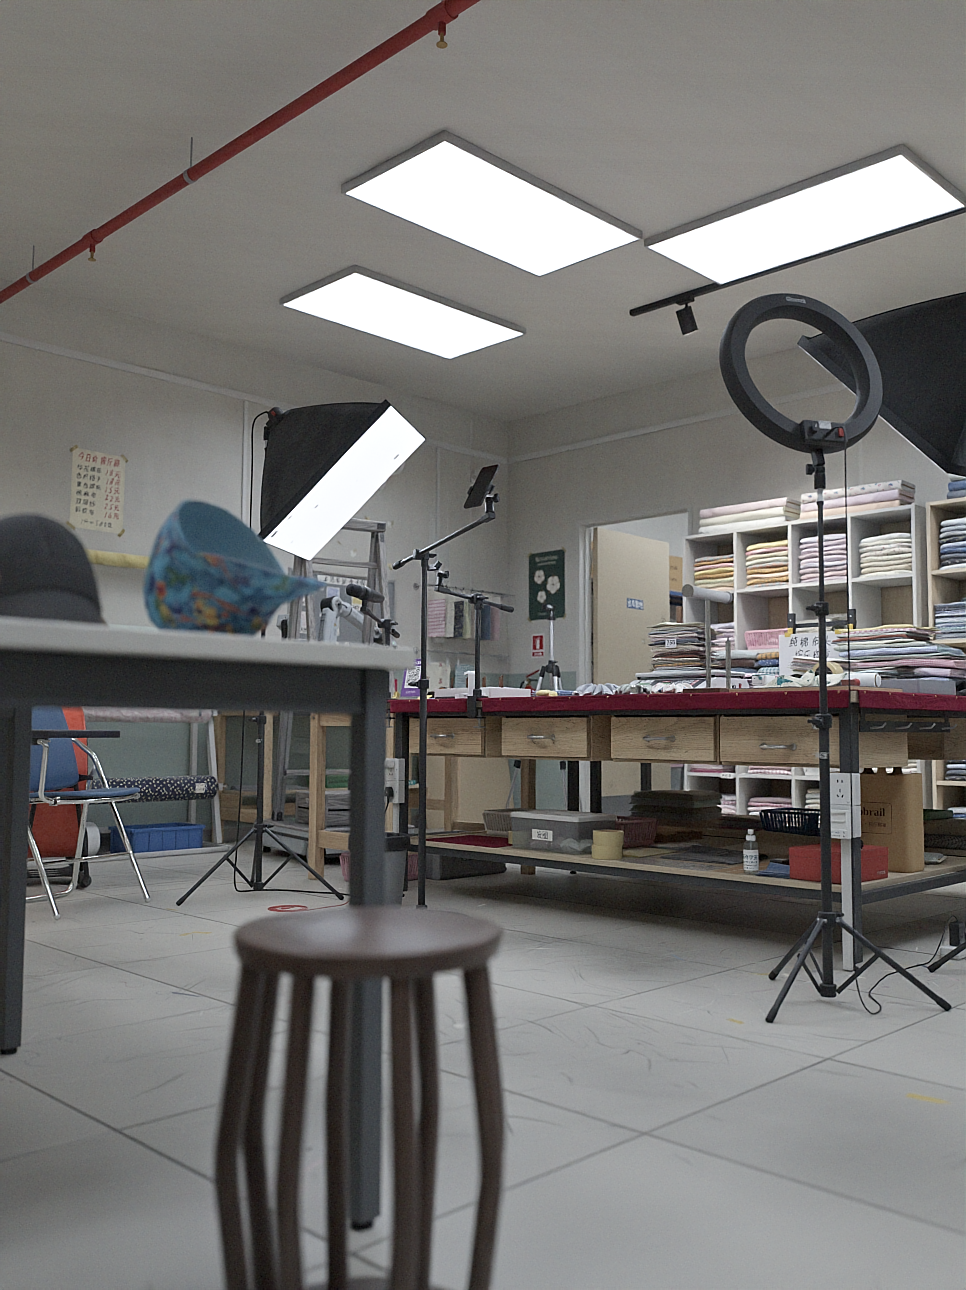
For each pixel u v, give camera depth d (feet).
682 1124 6.186
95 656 4.129
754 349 22.106
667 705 11.458
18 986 7.491
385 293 19.058
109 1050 7.550
